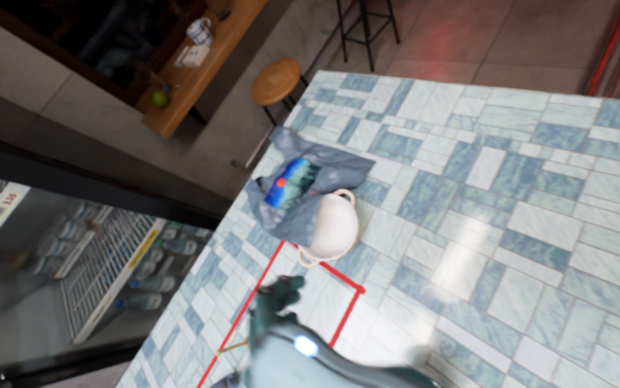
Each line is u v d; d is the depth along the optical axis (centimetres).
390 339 37.7
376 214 46.7
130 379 57.9
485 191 39.9
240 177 162.7
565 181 35.7
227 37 96.2
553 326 30.5
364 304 41.3
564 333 29.9
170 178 104.2
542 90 110.0
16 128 53.0
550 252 33.4
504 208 37.8
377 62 163.7
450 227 40.1
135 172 77.7
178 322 58.2
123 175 66.3
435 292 37.5
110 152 84.8
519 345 31.2
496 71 123.4
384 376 7.4
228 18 103.7
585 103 38.4
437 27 152.3
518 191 37.8
